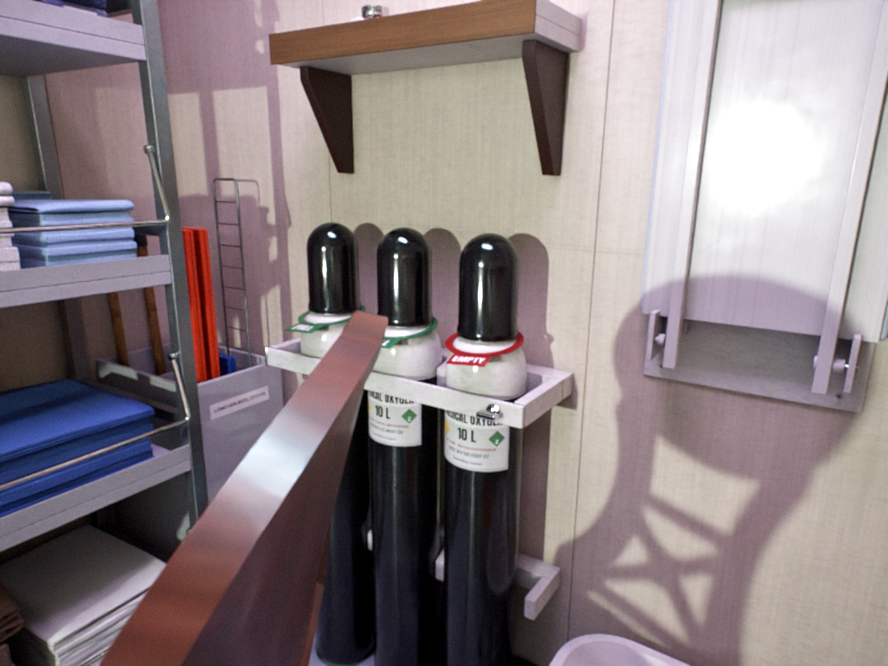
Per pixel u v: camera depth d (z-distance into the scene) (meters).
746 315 0.885
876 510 0.885
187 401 1.196
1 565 1.320
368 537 1.309
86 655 1.164
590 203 1.017
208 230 1.578
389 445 1.124
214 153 1.503
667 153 0.898
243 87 1.401
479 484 1.035
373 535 1.210
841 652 0.952
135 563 1.320
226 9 1.379
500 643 1.126
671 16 0.866
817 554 0.940
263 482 0.194
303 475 0.204
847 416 0.879
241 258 1.417
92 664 1.177
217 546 0.177
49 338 1.406
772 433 0.938
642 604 1.119
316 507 0.263
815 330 0.842
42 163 1.310
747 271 0.872
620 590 1.138
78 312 1.413
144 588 1.248
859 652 0.938
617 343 1.041
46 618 1.163
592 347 1.067
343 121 1.228
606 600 1.159
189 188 1.584
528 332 1.130
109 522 1.552
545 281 1.090
